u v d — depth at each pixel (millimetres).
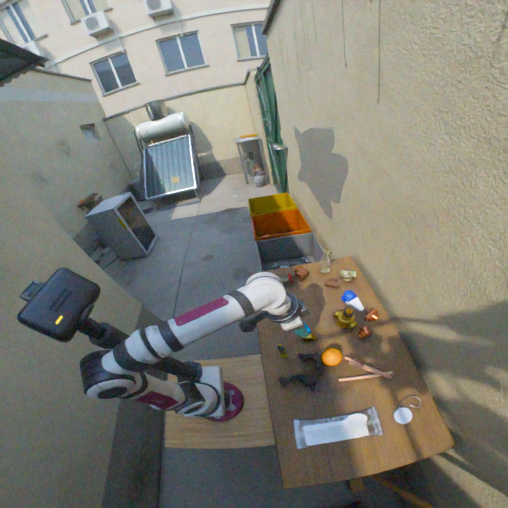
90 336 268
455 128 251
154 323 1357
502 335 234
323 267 804
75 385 570
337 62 480
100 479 422
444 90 232
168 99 3158
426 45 209
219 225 2789
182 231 2820
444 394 364
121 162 3877
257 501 565
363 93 451
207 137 3918
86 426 513
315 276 838
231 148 4184
